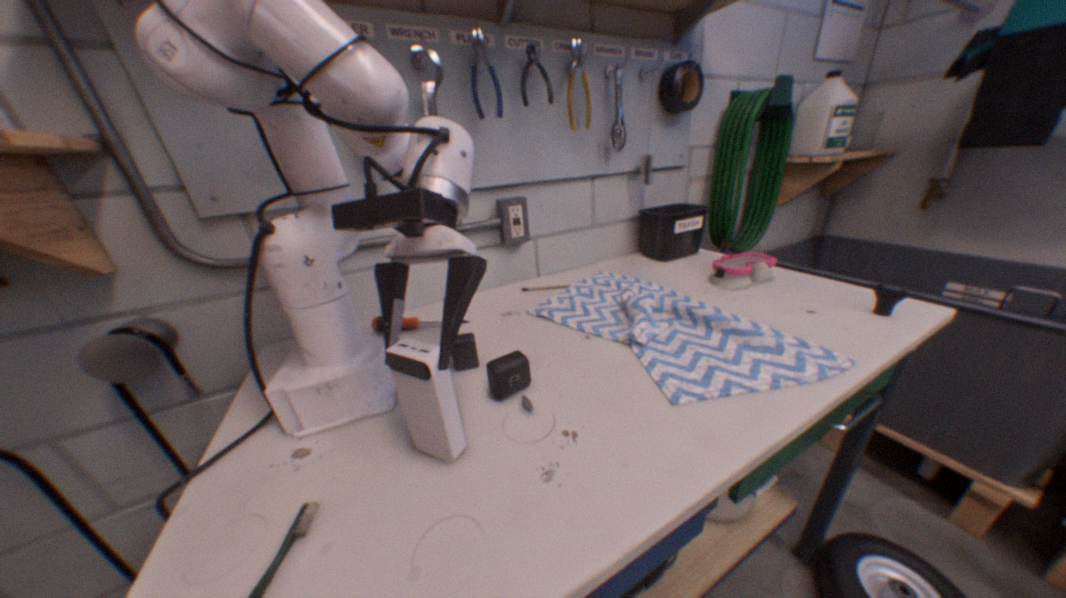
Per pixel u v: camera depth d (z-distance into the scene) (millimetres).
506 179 812
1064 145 1078
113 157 517
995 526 1080
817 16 1171
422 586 278
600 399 474
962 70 1023
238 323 664
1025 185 1161
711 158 1153
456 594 272
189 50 300
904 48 1327
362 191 677
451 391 364
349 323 454
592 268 1006
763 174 1237
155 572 302
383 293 382
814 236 1657
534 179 847
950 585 850
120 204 537
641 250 1142
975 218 1275
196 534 332
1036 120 917
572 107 790
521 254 921
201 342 646
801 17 1132
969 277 1285
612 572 293
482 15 688
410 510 340
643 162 962
